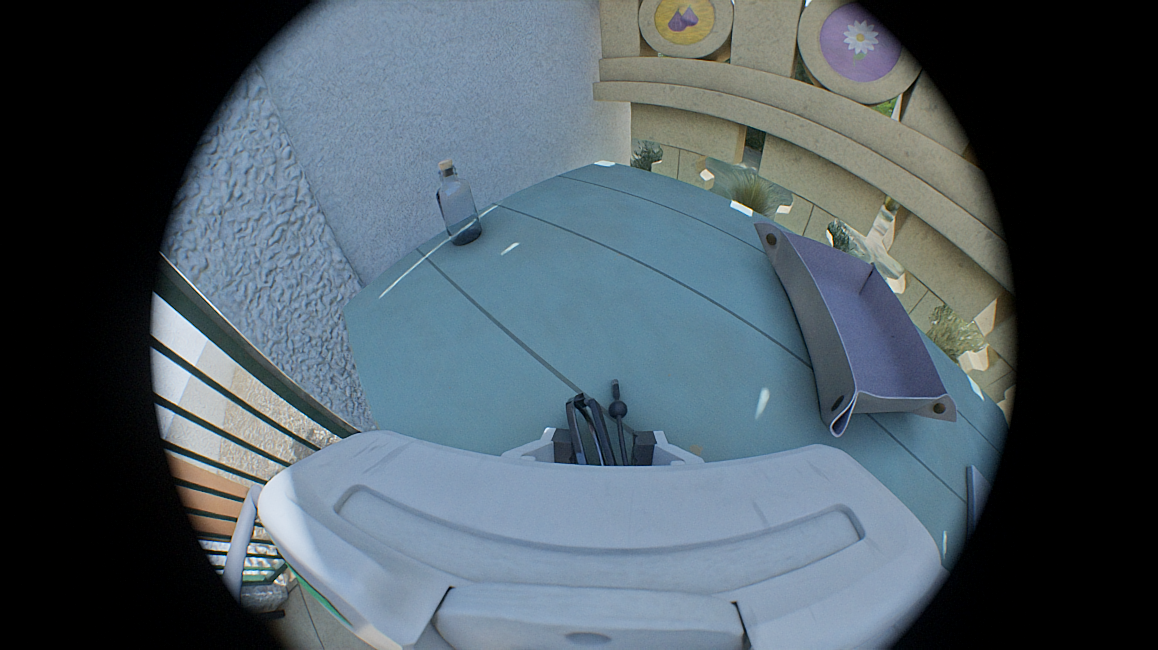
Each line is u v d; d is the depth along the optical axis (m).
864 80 0.093
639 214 0.297
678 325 0.193
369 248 0.287
